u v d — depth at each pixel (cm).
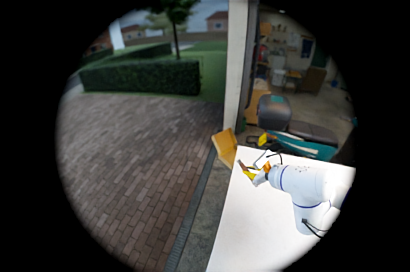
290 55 489.6
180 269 111.4
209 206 159.8
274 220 70.2
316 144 135.8
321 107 333.6
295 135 139.8
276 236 63.8
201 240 132.0
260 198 80.7
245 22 139.0
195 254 122.0
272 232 65.6
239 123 247.2
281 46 479.1
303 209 37.4
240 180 91.0
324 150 136.3
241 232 67.0
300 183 36.6
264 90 221.4
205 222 146.0
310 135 134.3
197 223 145.4
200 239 132.8
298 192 37.5
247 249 60.6
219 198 166.9
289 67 516.7
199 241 131.4
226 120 242.1
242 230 67.7
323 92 414.1
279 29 439.9
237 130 259.8
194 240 132.2
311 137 133.8
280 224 68.2
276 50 495.0
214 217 149.8
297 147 144.0
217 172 196.2
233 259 57.6
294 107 333.3
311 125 148.1
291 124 145.7
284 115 123.7
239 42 156.2
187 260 117.9
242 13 133.0
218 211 154.8
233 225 70.0
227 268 54.7
